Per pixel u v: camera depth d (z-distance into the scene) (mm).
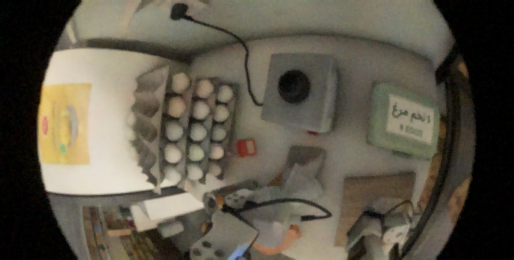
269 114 270
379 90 179
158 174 267
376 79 230
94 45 297
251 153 371
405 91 149
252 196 175
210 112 353
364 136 251
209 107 352
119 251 1794
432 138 116
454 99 67
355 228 182
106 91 357
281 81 238
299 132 329
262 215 133
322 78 217
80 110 261
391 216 169
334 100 241
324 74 215
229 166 442
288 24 284
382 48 211
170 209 1233
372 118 202
